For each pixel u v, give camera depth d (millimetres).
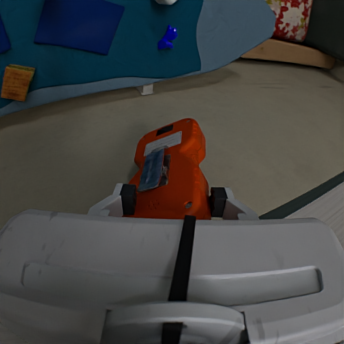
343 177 327
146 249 101
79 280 85
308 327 64
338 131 458
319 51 865
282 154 358
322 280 83
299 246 103
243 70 718
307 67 1002
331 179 320
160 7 330
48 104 448
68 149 330
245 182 301
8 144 334
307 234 110
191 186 157
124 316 65
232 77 638
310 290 82
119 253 98
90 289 82
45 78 332
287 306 74
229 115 442
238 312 71
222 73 659
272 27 442
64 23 278
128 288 85
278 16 720
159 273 90
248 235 111
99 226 112
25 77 288
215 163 327
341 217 260
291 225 117
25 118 401
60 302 69
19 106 340
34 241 98
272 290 84
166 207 154
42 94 349
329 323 64
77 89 376
